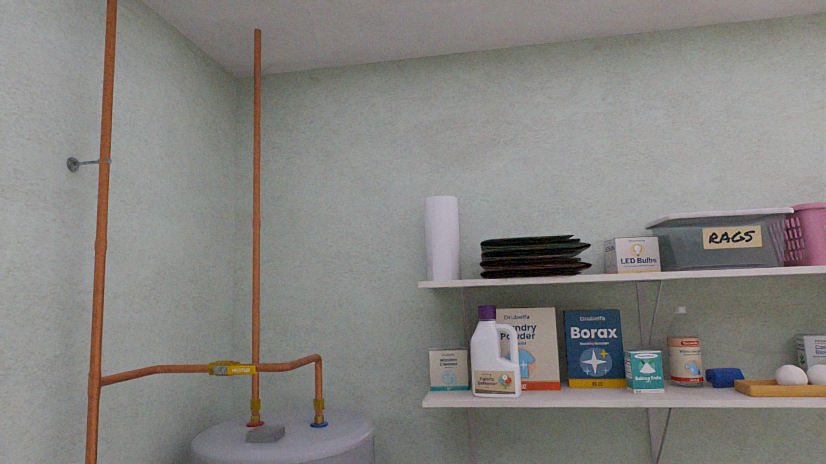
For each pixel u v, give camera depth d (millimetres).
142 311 1391
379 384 1745
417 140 1830
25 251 1055
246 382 1825
